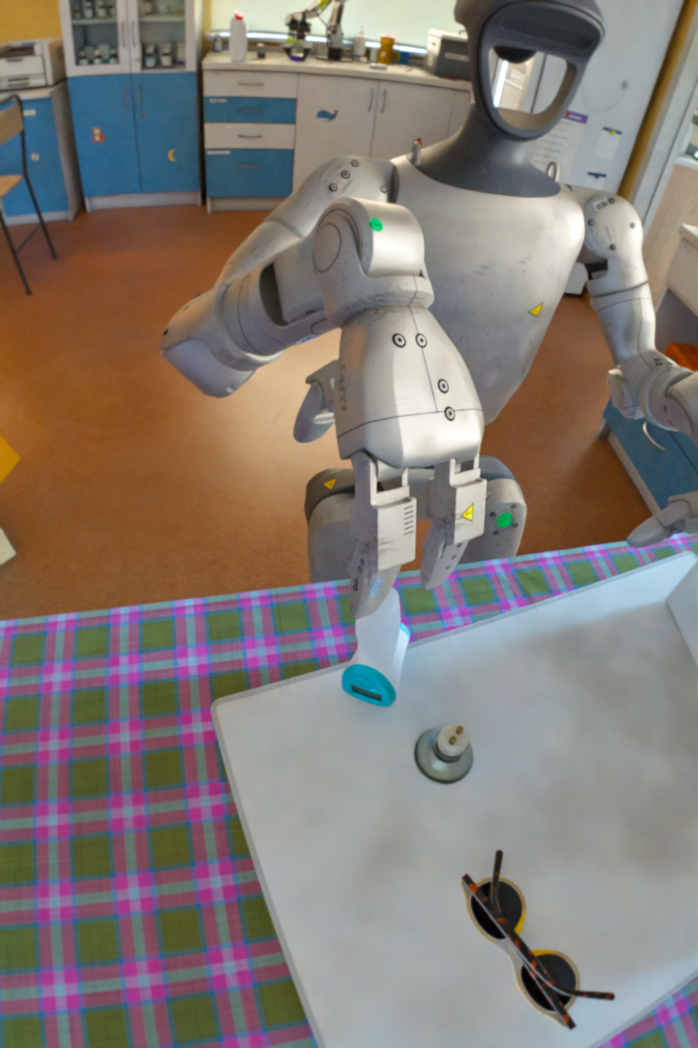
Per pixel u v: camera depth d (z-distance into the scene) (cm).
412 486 73.9
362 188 44.0
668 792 46.4
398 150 291.3
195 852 37.4
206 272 246.3
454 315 53.0
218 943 33.6
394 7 264.4
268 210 305.5
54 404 174.9
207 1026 29.9
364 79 254.9
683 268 152.5
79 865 34.6
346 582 55.3
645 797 45.8
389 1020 32.2
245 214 297.6
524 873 40.4
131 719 42.6
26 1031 26.6
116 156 259.1
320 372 33.3
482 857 40.8
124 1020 28.9
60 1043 26.8
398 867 39.3
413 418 27.8
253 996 31.9
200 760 41.9
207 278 242.7
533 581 59.5
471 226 47.3
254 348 35.8
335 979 33.4
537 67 192.3
